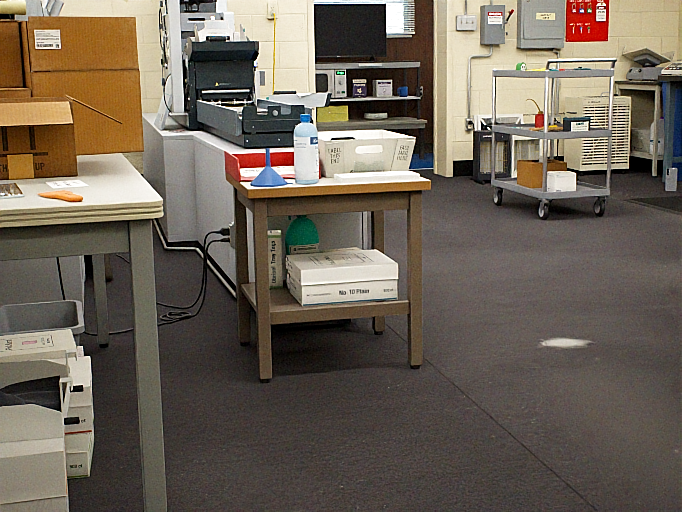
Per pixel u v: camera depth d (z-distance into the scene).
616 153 8.194
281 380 3.115
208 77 5.310
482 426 2.701
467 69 8.126
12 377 2.174
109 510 2.235
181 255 5.133
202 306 4.066
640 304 3.975
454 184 7.760
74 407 2.378
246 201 3.186
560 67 8.312
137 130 2.590
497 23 8.010
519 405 2.857
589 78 8.391
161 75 7.565
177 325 3.781
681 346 3.400
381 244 3.538
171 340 3.581
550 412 2.797
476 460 2.475
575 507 2.210
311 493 2.304
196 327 3.749
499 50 8.161
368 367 3.230
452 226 5.860
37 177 2.050
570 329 3.633
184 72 5.559
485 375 3.129
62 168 2.061
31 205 1.666
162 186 5.360
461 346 3.445
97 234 1.708
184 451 2.564
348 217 3.615
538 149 7.855
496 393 2.961
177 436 2.667
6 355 2.670
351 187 3.017
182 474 2.422
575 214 6.218
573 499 2.250
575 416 2.763
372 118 9.704
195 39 5.465
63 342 2.784
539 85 8.297
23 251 1.679
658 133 7.893
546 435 2.629
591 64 8.373
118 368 3.265
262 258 3.014
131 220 1.711
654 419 2.730
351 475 2.399
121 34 2.531
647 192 7.134
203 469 2.449
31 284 3.669
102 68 2.522
